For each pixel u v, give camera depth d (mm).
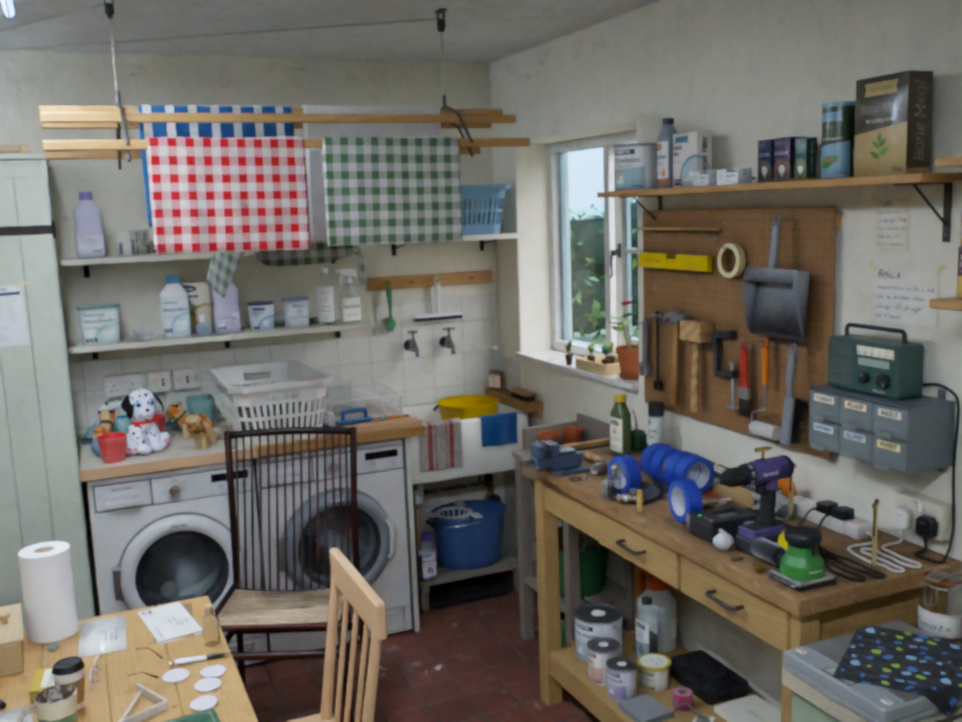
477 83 4531
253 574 3519
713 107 3049
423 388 4618
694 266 3126
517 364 4567
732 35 2932
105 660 2528
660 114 3316
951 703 1847
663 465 2979
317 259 3451
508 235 4337
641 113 3421
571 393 4111
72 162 3882
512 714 3422
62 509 3473
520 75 4261
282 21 3376
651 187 3220
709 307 3127
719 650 3305
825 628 2231
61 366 3408
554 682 3461
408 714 3447
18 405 3369
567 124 3915
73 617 2462
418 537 4437
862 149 2357
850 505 2670
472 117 3260
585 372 3919
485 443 4284
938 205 2307
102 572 3564
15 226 3289
